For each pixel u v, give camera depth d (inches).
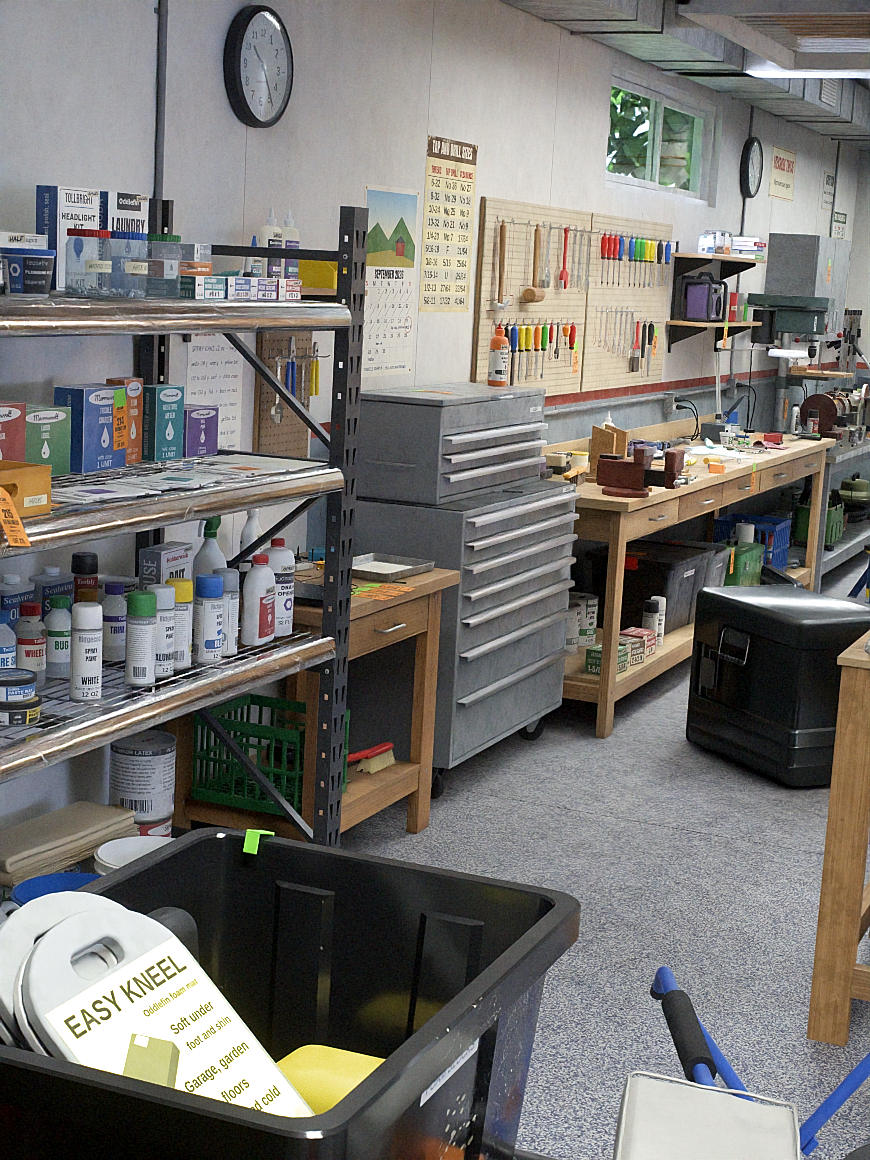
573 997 169.85
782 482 351.01
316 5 210.58
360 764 209.94
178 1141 52.81
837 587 411.58
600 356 315.23
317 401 222.68
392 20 228.87
